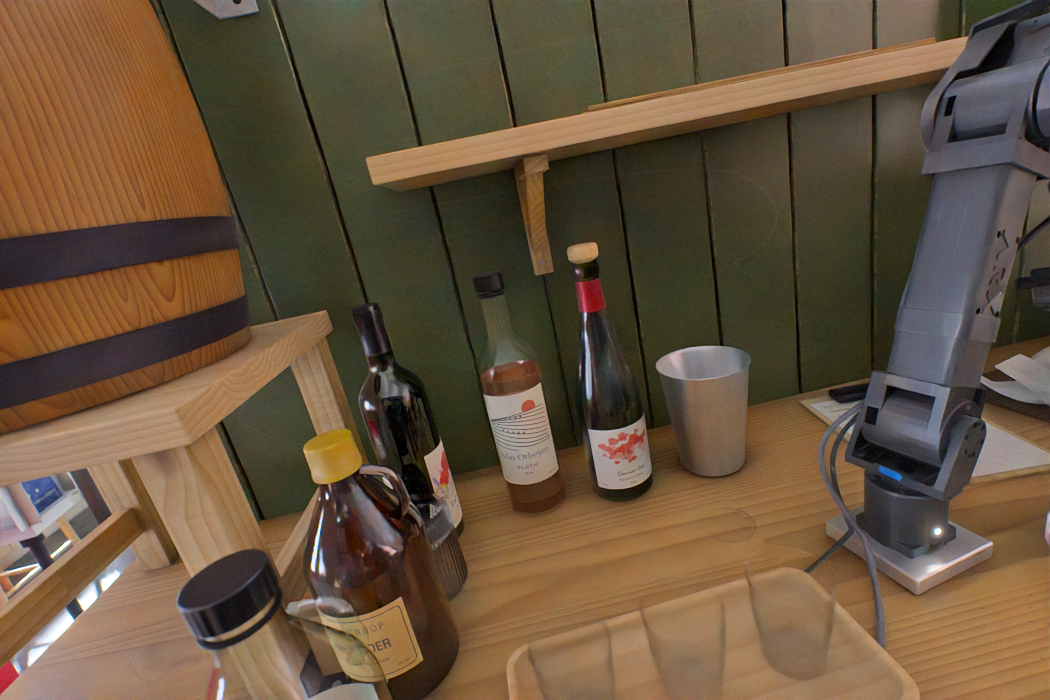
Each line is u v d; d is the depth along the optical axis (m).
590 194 0.644
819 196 0.678
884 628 0.372
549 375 0.708
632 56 0.603
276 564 0.445
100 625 0.565
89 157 0.336
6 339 0.321
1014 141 0.350
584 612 0.447
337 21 0.560
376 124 0.593
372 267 0.639
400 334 0.668
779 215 0.679
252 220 0.608
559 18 0.583
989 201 0.367
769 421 0.698
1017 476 0.499
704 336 0.717
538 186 0.536
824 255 0.703
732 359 0.617
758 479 0.579
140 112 0.367
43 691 0.486
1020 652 0.341
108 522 0.592
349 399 0.685
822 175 0.670
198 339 0.413
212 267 0.429
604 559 0.505
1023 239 0.489
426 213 0.628
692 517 0.539
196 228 0.408
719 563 0.470
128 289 0.362
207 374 0.393
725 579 0.451
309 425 0.689
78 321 0.342
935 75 0.541
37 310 0.326
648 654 0.387
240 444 0.686
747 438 0.668
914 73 0.478
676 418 0.596
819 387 0.762
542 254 0.640
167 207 0.384
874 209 0.694
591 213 0.650
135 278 0.365
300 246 0.622
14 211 0.310
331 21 0.559
